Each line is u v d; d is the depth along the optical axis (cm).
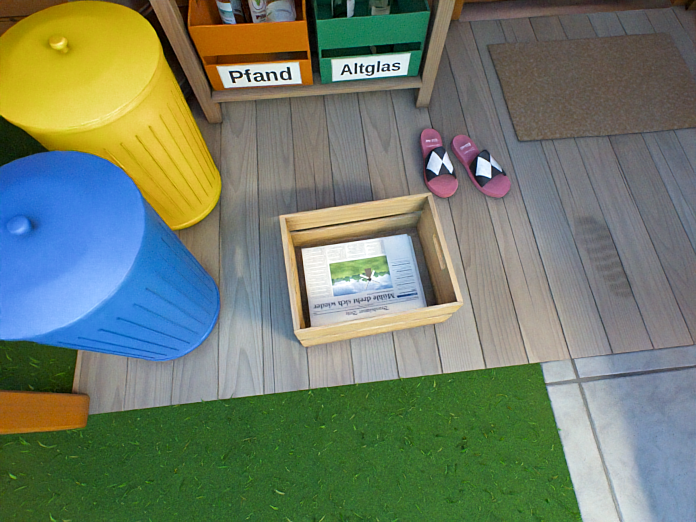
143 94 76.9
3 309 59.1
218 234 120.3
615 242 121.7
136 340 80.2
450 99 140.8
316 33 116.0
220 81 120.6
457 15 153.5
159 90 81.5
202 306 98.0
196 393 103.8
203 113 136.6
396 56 119.1
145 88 76.8
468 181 128.7
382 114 137.9
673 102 140.9
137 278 66.8
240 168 128.9
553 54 148.1
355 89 125.8
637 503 96.5
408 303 109.9
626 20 156.9
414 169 130.0
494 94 142.0
